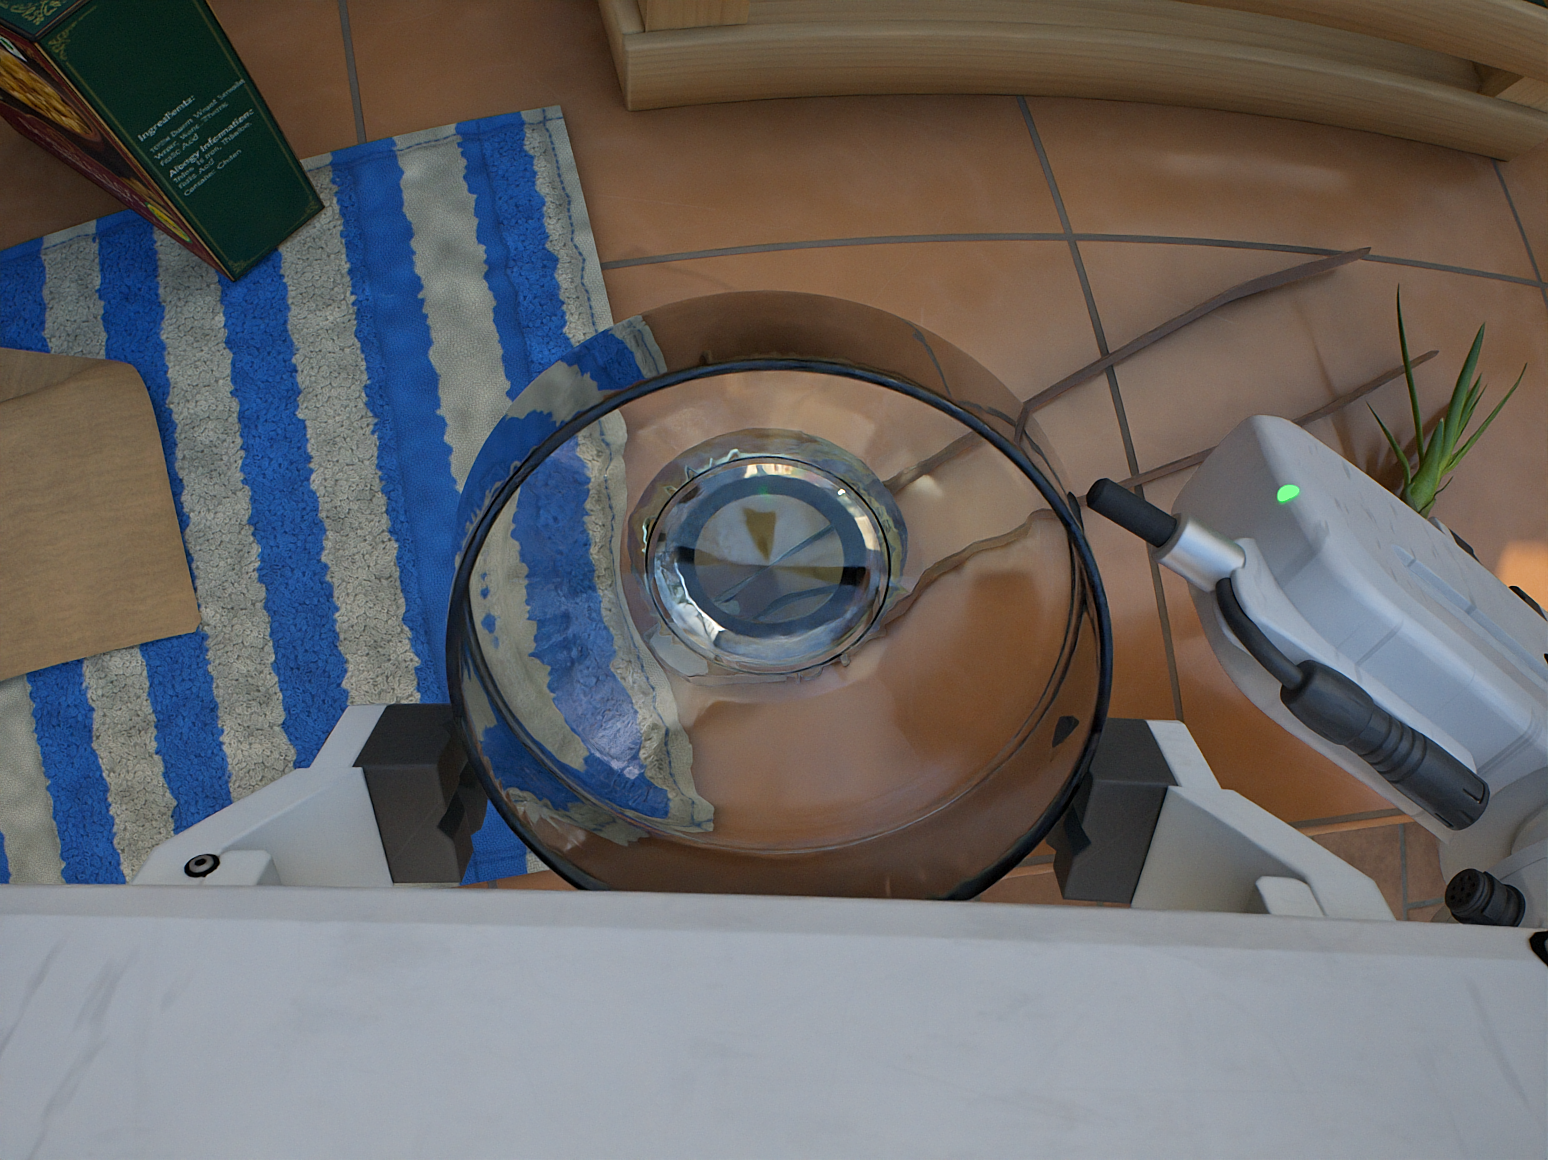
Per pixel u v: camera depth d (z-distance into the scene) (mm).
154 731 302
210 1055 74
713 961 77
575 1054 72
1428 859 1158
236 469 285
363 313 275
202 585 293
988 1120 65
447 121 264
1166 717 297
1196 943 75
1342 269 261
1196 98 244
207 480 286
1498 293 257
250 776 304
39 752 304
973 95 256
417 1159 66
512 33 255
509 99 262
